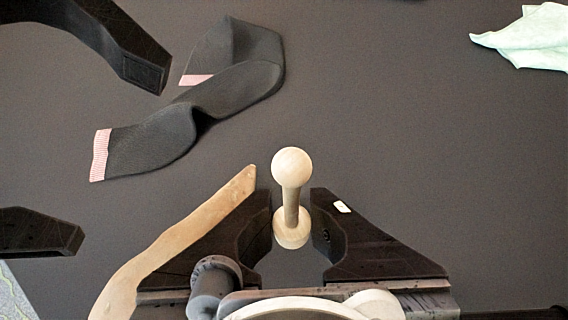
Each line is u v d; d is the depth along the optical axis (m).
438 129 0.358
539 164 0.321
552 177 0.312
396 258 0.125
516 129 0.345
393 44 0.436
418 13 0.462
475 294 0.270
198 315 0.098
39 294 0.323
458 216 0.306
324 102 0.401
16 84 0.506
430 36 0.435
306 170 0.098
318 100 0.404
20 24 0.599
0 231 0.111
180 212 0.349
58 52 0.536
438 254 0.291
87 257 0.337
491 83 0.380
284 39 0.473
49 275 0.332
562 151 0.325
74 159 0.409
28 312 1.070
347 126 0.377
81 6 0.147
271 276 0.301
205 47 0.483
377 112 0.381
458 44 0.420
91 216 0.362
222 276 0.105
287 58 0.451
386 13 0.472
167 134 0.405
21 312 1.073
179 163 0.383
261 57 0.455
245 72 0.439
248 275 0.120
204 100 0.427
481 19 0.438
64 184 0.391
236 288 0.110
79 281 0.324
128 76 0.166
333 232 0.156
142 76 0.163
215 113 0.411
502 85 0.377
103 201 0.370
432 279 0.114
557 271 0.271
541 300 0.262
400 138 0.359
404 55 0.423
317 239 0.173
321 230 0.168
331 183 0.342
